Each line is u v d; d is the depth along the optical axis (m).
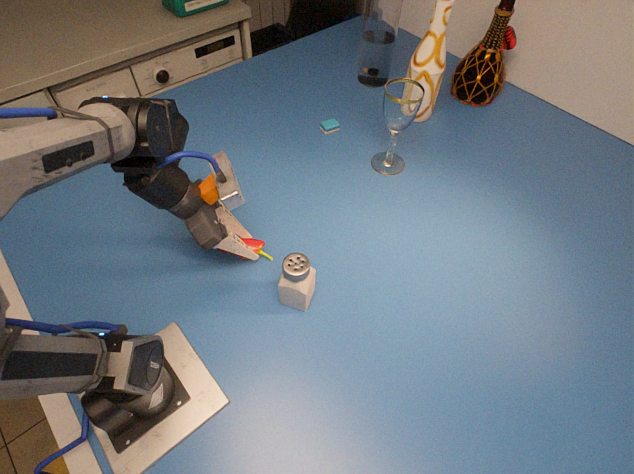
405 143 0.856
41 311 0.593
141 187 0.455
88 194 0.740
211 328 0.584
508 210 0.744
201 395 0.517
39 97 0.986
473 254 0.679
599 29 0.812
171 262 0.652
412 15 1.131
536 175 0.805
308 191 0.760
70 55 1.018
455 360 0.564
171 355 0.548
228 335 0.578
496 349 0.576
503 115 0.928
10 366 0.242
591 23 0.817
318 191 0.761
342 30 1.164
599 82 0.860
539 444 0.500
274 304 0.611
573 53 0.870
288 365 0.553
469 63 0.895
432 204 0.748
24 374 0.254
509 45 0.873
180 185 0.482
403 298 0.623
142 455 0.473
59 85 1.036
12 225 0.690
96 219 0.704
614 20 0.786
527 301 0.626
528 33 0.919
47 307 0.597
